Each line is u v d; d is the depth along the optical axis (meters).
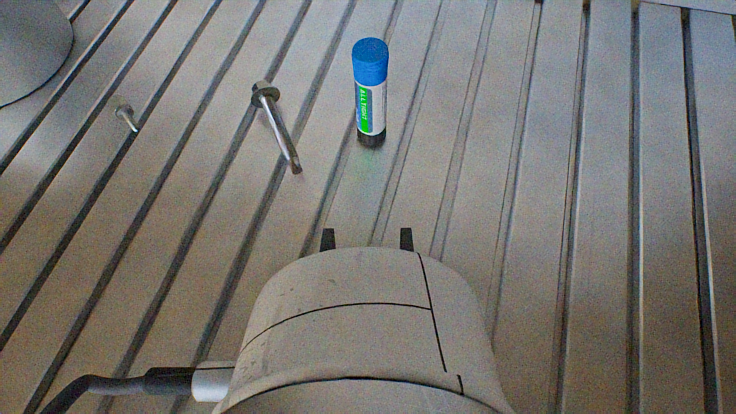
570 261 0.319
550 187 0.341
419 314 0.108
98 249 0.329
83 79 0.410
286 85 0.398
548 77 0.393
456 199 0.339
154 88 0.402
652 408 0.269
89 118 0.392
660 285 0.303
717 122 0.364
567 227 0.338
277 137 0.357
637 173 0.350
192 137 0.375
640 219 0.328
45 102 0.398
